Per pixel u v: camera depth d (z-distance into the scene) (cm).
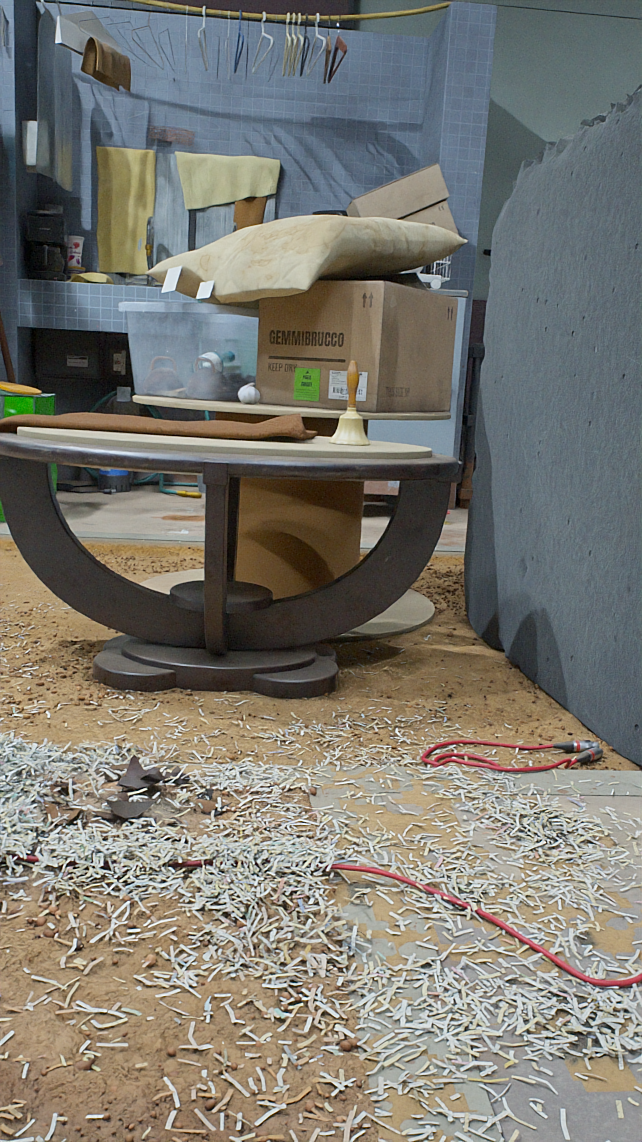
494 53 480.1
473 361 433.1
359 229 221.4
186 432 186.1
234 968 94.7
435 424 388.2
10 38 384.4
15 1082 77.4
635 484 164.2
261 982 92.8
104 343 451.9
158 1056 83.4
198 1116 76.4
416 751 164.6
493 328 234.8
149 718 173.7
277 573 244.3
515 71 482.7
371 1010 90.9
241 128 441.7
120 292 408.5
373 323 223.2
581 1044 87.8
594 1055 86.1
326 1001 91.3
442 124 406.0
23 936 98.3
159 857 111.3
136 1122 74.7
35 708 174.6
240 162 440.6
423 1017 89.6
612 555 171.9
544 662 200.5
